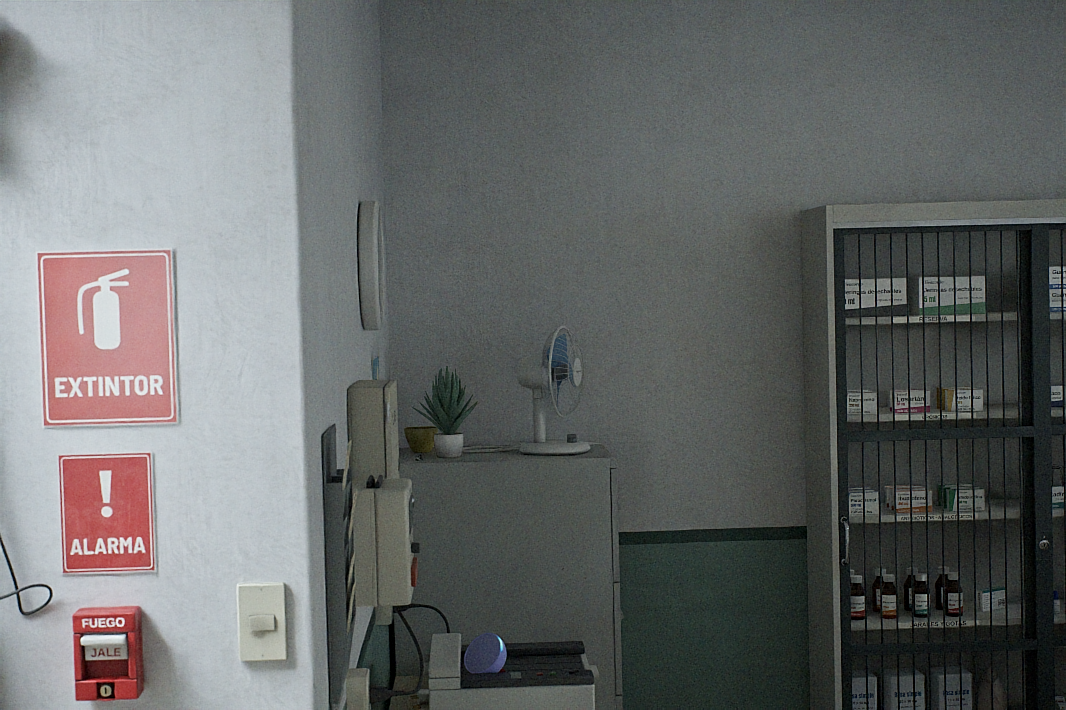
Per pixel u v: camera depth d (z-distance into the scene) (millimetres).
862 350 5066
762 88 5052
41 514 2487
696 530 5098
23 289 2474
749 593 5112
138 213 2476
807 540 5085
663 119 5045
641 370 5072
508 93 5025
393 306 5037
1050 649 4778
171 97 2470
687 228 5061
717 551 5103
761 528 5105
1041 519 4762
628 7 5028
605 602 4594
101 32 2463
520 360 4745
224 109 2474
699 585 5105
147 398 2483
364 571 3019
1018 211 4716
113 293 2475
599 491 4582
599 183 5046
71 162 2469
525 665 3790
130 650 2449
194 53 2469
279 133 2478
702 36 5040
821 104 5061
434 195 5029
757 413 5091
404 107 5016
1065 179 5098
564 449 4658
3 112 2462
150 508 2490
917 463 5086
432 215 5031
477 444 5063
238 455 2494
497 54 5019
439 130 5022
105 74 2465
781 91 5055
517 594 4584
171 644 2502
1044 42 5079
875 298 4728
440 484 4565
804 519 5109
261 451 2495
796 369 5090
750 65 5048
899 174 5078
